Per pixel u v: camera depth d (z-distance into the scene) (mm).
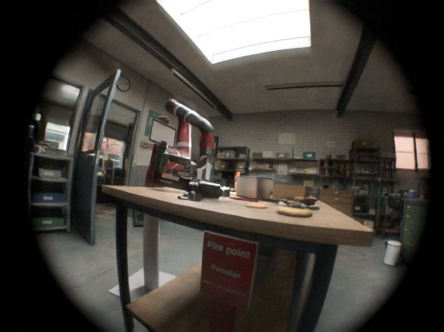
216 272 307
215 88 3250
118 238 594
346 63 1895
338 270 1386
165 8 1371
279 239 339
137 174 2966
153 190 682
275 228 294
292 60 2141
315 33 1539
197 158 4801
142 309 574
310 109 3627
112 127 5632
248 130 4312
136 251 1526
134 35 1562
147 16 1441
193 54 2229
